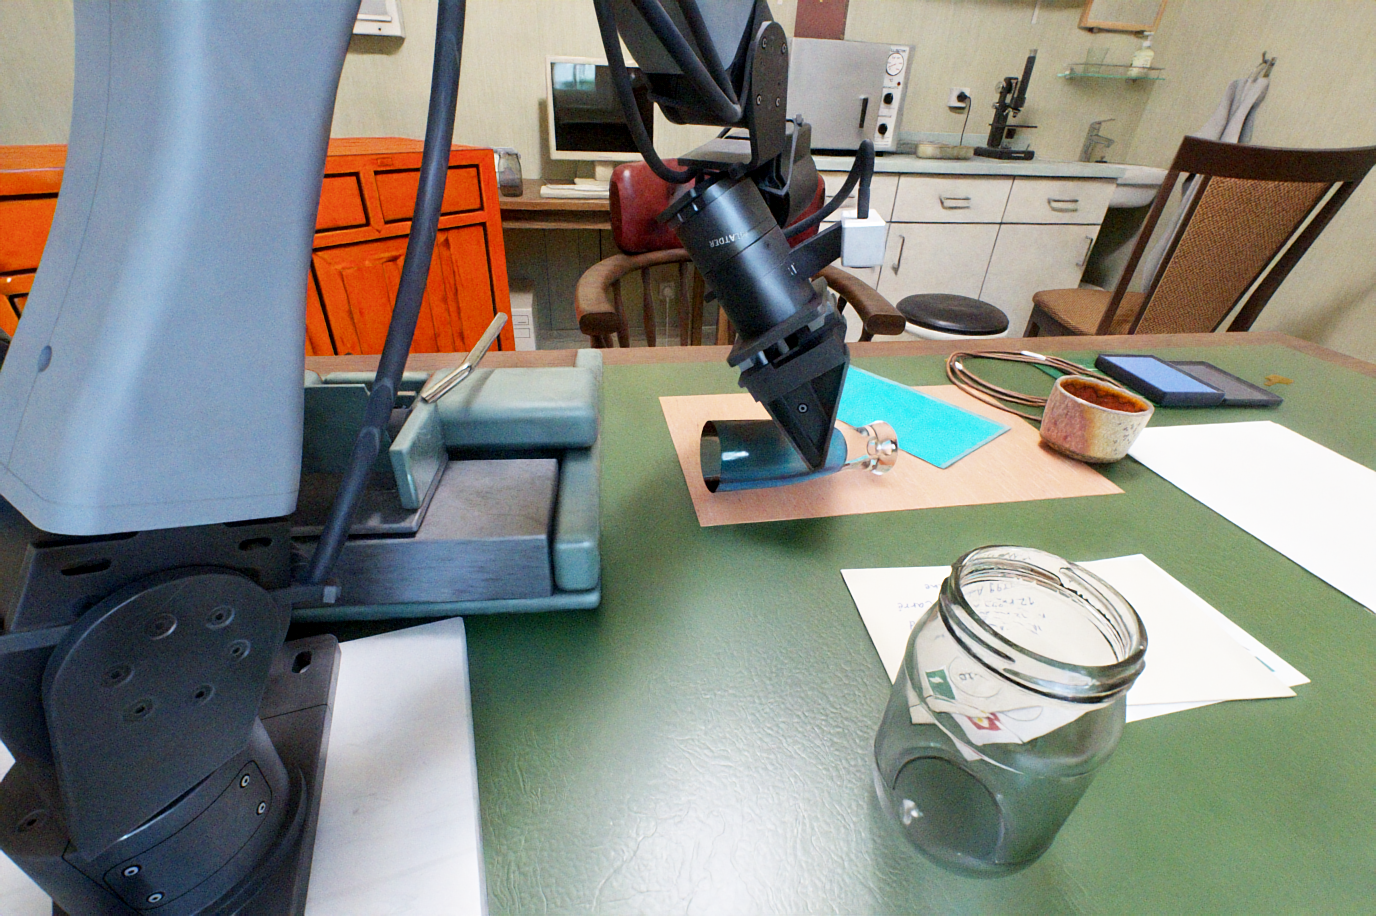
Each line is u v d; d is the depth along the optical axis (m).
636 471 0.493
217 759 0.178
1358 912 0.237
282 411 0.169
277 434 0.170
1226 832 0.261
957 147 2.117
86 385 0.136
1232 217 1.602
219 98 0.136
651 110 2.128
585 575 0.331
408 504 0.312
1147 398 0.657
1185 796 0.275
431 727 0.273
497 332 0.400
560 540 0.321
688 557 0.403
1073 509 0.471
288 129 0.150
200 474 0.156
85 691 0.144
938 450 0.536
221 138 0.139
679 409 0.591
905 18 2.304
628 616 0.355
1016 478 0.505
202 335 0.147
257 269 0.153
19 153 1.021
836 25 1.967
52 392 0.142
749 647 0.339
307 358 0.667
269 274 0.156
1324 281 2.050
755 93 0.333
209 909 0.196
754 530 0.431
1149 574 0.404
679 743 0.287
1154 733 0.302
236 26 0.135
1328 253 2.035
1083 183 2.171
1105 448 0.510
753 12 0.319
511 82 2.188
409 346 0.184
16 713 0.140
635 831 0.252
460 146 1.488
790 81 1.925
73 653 0.140
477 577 0.323
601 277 1.237
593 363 0.527
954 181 2.084
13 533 0.156
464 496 0.341
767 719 0.300
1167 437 0.578
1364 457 0.565
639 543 0.414
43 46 1.920
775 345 0.398
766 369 0.398
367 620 0.333
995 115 2.340
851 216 0.394
